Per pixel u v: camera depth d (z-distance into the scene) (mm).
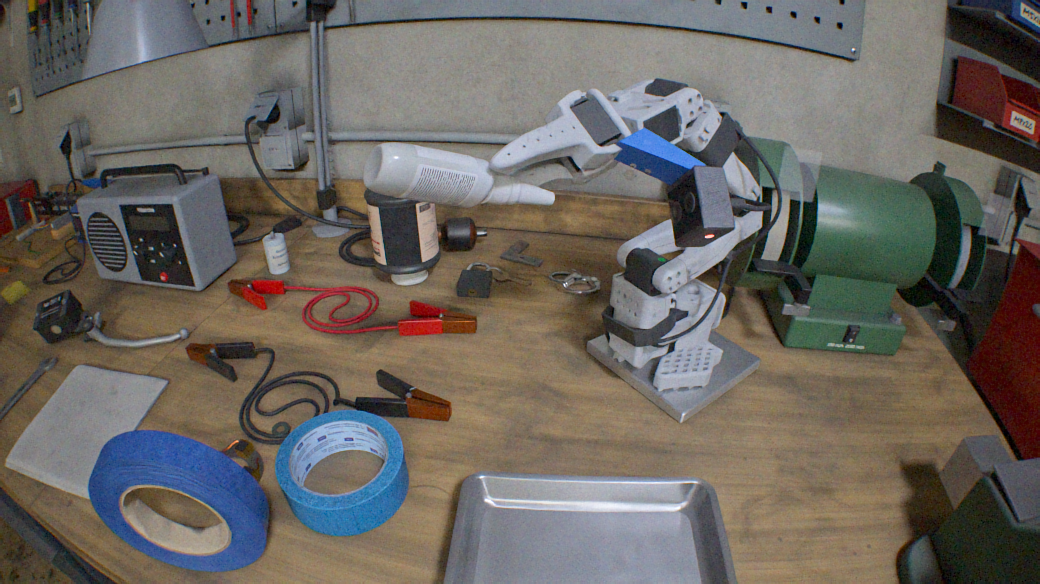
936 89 561
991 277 661
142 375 461
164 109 823
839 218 460
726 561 277
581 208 771
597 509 346
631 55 657
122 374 457
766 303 607
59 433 364
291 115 751
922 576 247
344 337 550
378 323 576
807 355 521
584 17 630
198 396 449
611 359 501
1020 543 167
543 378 496
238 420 426
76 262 713
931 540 272
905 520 311
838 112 628
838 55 586
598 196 757
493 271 689
